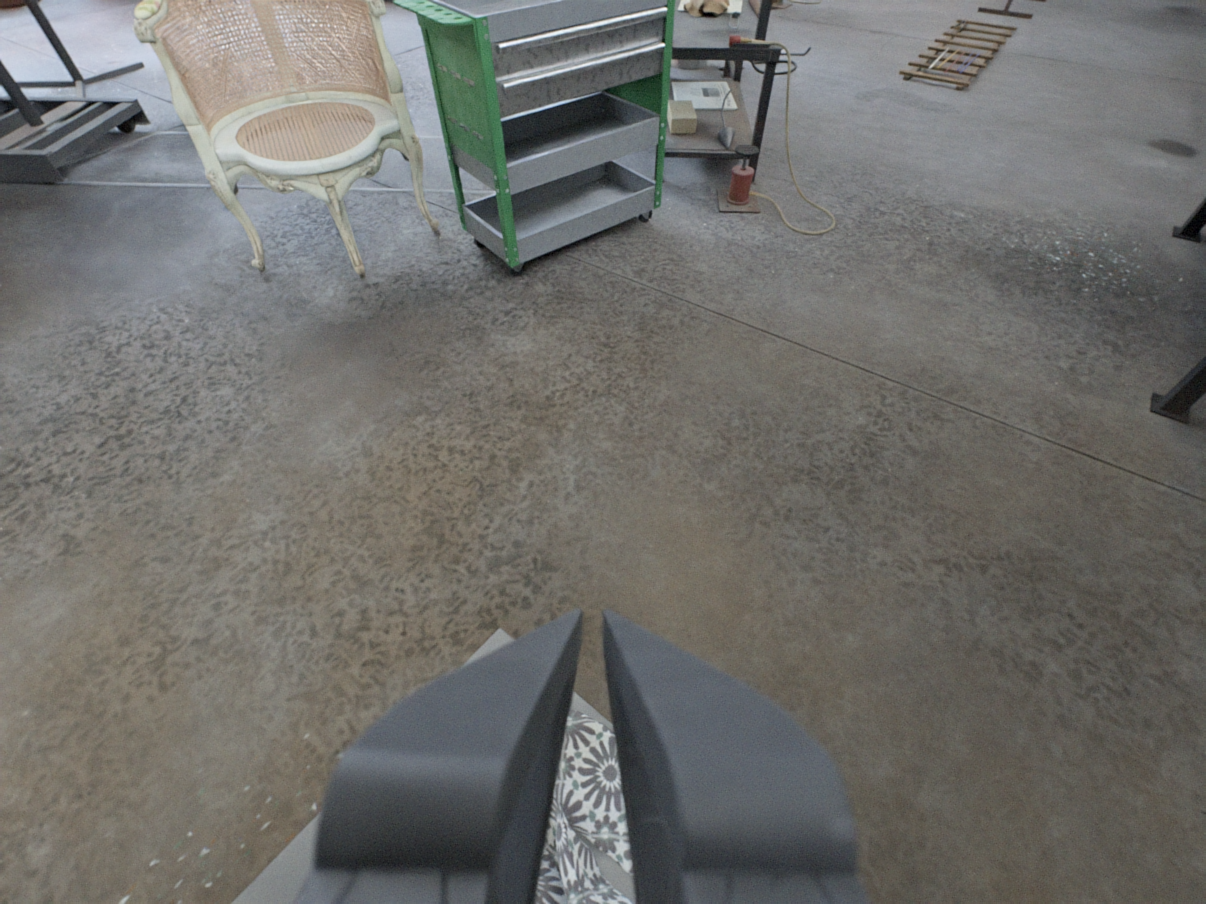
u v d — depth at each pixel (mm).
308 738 1077
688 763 67
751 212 2379
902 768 1040
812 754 68
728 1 2483
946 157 2727
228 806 1006
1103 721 1090
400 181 2588
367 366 1765
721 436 1570
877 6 4566
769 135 2907
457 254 2184
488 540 1357
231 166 1857
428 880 60
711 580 1286
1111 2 4615
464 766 65
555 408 1643
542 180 1859
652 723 78
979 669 1155
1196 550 1331
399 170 2662
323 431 1589
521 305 1968
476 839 61
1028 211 2382
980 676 1146
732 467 1498
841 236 2258
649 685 90
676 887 65
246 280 2075
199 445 1557
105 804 1008
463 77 1641
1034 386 1694
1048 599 1253
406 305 1971
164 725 1093
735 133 2604
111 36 4113
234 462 1517
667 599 1257
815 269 2106
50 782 1031
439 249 2208
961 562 1313
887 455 1523
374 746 68
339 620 1229
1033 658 1169
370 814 62
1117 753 1054
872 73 3518
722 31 2283
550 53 1631
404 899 59
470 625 1220
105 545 1353
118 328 1895
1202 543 1343
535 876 92
